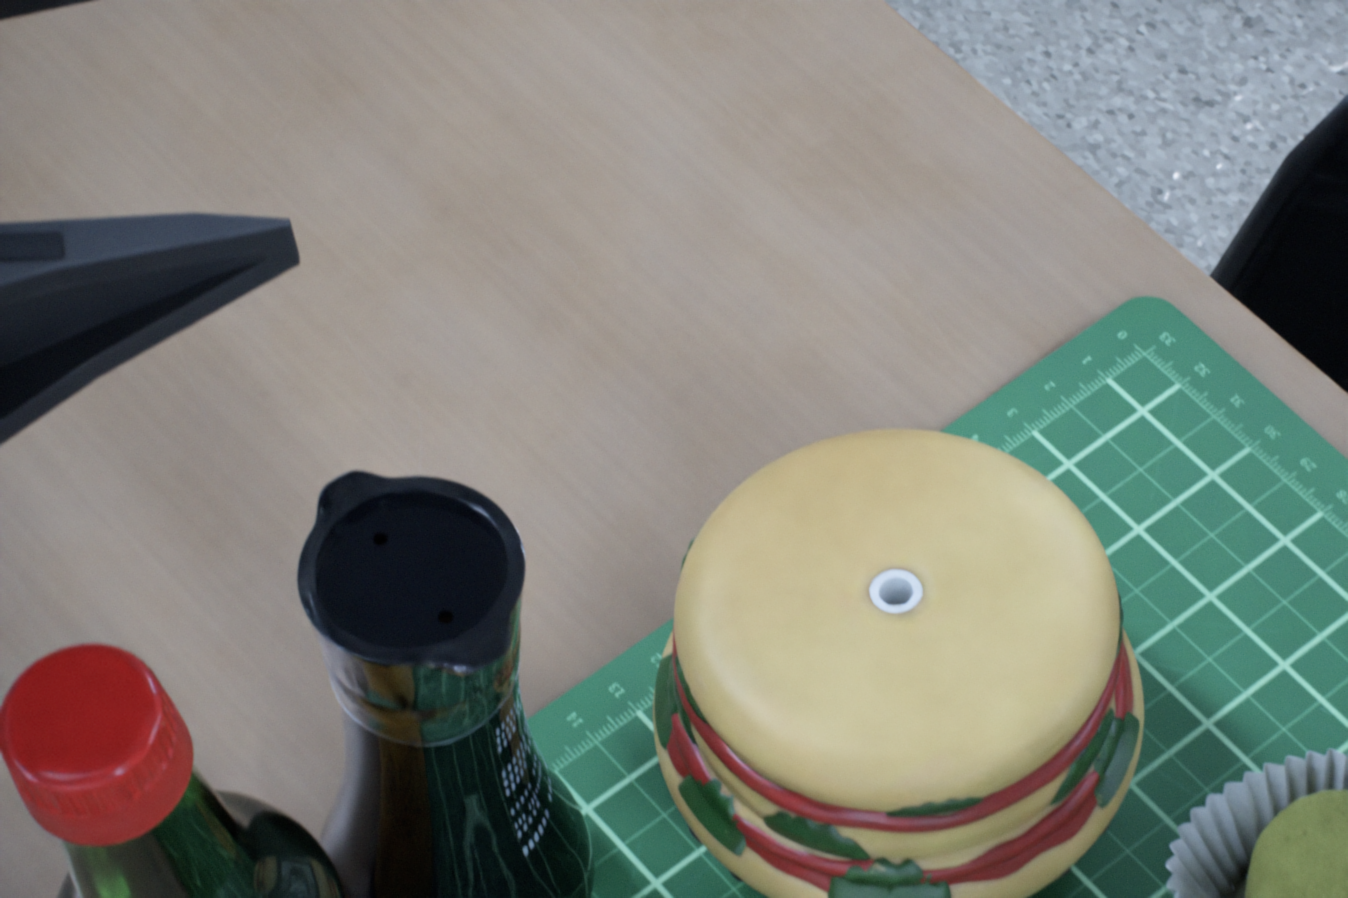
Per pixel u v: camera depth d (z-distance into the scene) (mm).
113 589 851
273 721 830
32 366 575
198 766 823
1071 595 764
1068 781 766
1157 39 1934
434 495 704
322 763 824
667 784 793
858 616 762
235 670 838
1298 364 894
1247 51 1930
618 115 938
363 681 688
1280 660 841
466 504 702
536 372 889
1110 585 770
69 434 876
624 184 924
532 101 940
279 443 876
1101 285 908
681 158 929
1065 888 805
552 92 942
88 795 597
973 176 928
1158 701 834
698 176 926
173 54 947
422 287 904
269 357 891
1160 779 822
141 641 842
